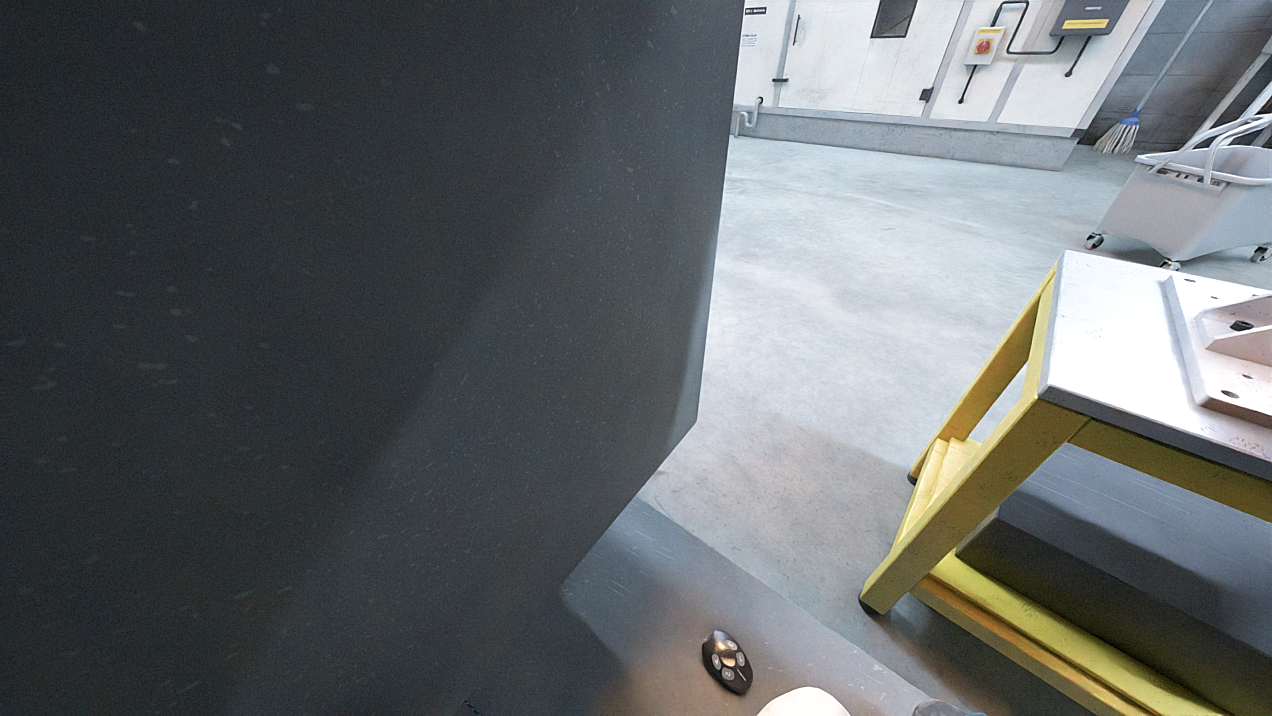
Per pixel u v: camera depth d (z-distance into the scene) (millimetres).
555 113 155
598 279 215
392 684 205
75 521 93
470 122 131
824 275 1414
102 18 72
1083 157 2489
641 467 371
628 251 227
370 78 106
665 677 409
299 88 96
